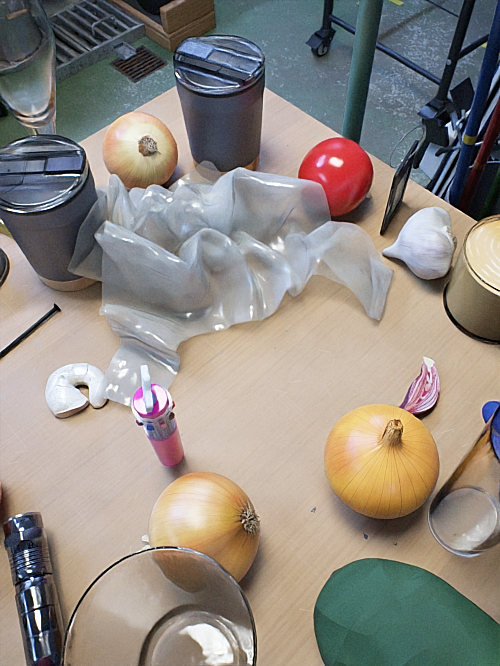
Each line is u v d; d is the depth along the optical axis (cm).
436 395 48.6
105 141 58.0
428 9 213.2
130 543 43.5
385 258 57.2
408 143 176.4
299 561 42.7
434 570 42.2
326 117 183.1
